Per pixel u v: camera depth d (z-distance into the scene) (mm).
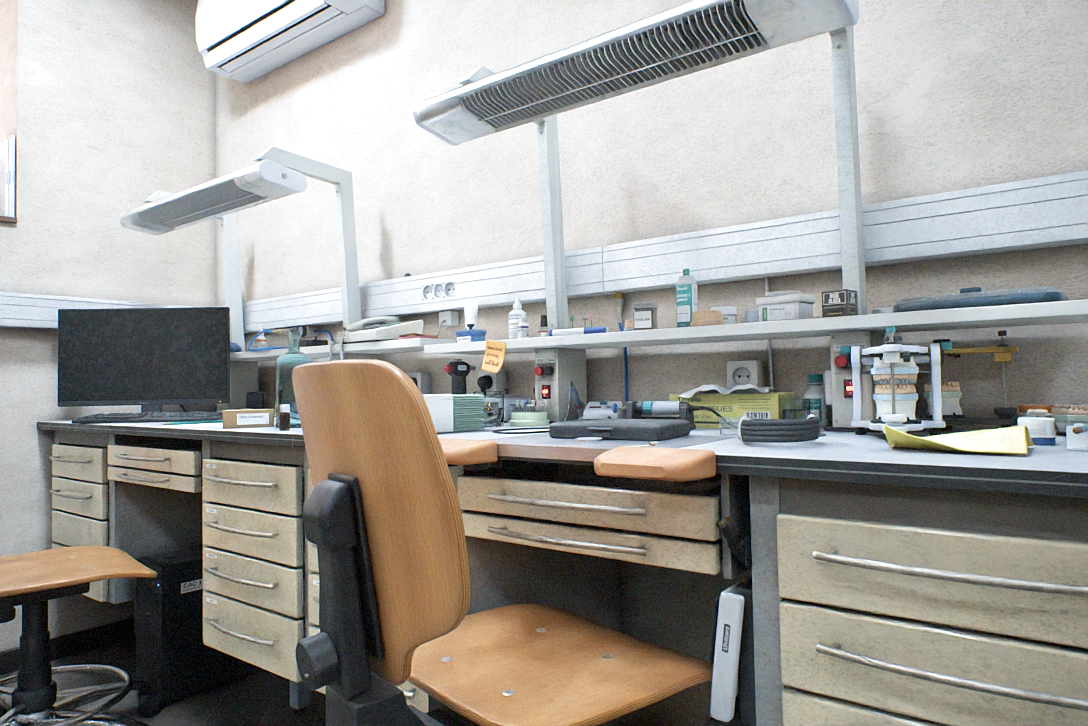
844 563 819
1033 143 1250
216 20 2576
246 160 2816
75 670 1913
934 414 1149
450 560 744
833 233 1396
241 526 1658
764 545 928
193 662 2114
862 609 835
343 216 2208
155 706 1984
